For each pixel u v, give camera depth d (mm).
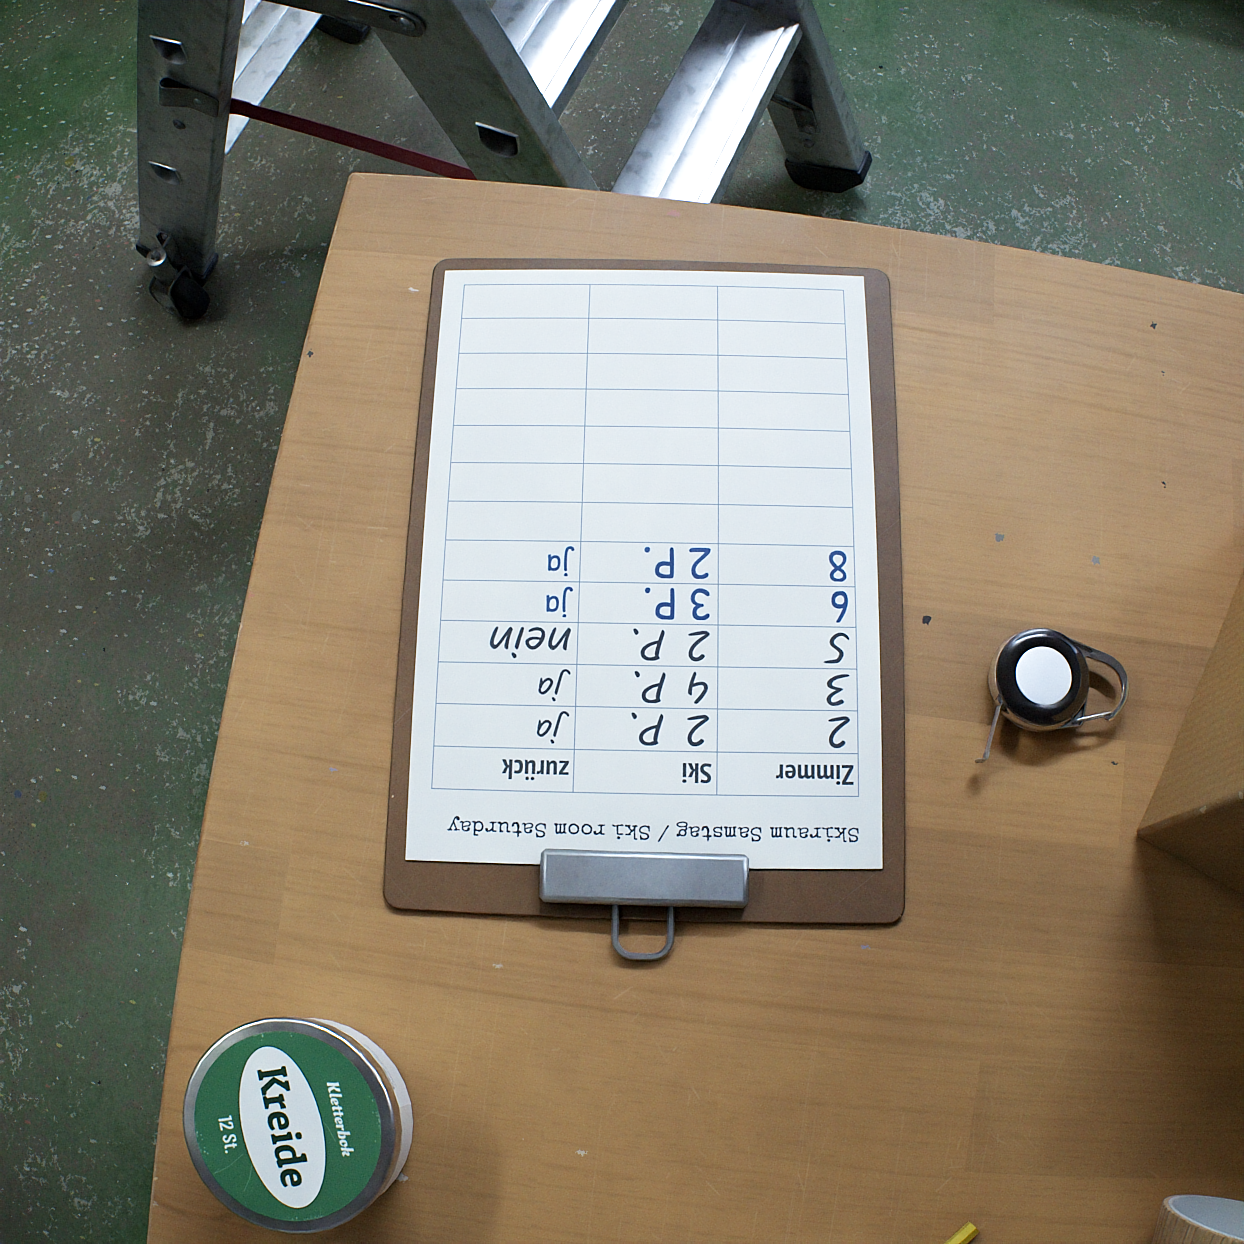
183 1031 579
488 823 597
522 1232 554
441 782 602
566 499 635
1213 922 581
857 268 665
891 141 1560
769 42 1260
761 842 593
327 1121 520
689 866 582
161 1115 569
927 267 668
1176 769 577
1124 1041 569
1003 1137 560
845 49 1599
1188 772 556
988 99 1577
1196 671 612
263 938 590
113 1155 1276
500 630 620
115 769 1382
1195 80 1590
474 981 584
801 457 638
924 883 590
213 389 1492
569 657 616
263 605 629
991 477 638
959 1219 551
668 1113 567
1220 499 634
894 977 580
